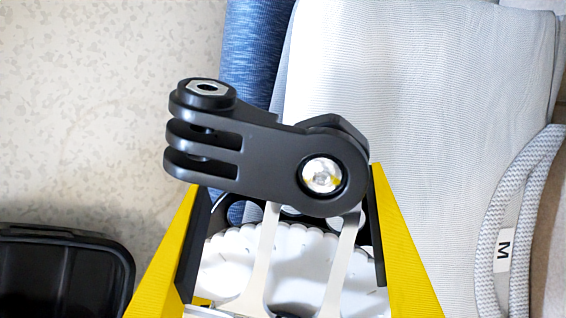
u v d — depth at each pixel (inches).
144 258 11.50
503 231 11.87
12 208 10.17
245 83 9.99
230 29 10.19
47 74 10.07
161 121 11.19
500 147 11.18
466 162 10.76
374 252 4.41
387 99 9.36
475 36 10.05
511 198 11.91
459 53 9.92
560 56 11.60
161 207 11.49
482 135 10.81
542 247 13.19
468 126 10.54
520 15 10.55
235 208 10.27
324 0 8.37
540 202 13.32
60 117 10.29
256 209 9.87
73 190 10.61
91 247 10.22
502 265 12.04
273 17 10.01
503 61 10.52
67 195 10.58
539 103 11.47
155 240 11.55
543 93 11.45
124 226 11.19
